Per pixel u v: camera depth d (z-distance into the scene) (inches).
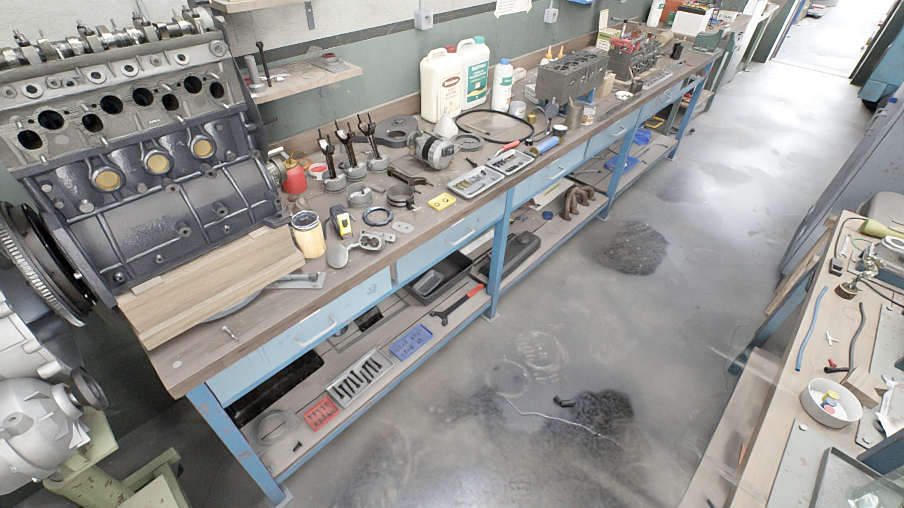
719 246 103.22
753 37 216.90
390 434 66.11
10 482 26.90
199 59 30.37
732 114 165.97
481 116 75.87
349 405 62.11
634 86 84.85
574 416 69.04
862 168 72.88
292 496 58.83
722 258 99.84
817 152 143.05
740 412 60.88
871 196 73.79
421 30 69.37
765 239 105.76
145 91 30.12
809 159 139.01
